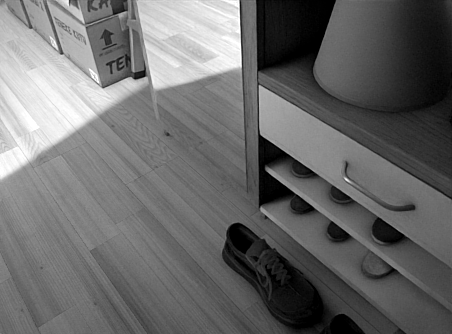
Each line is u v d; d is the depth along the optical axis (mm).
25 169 1369
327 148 779
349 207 912
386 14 647
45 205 1247
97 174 1331
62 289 1036
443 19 656
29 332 956
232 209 1194
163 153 1385
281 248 1089
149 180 1298
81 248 1125
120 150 1409
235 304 982
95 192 1274
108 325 961
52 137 1484
